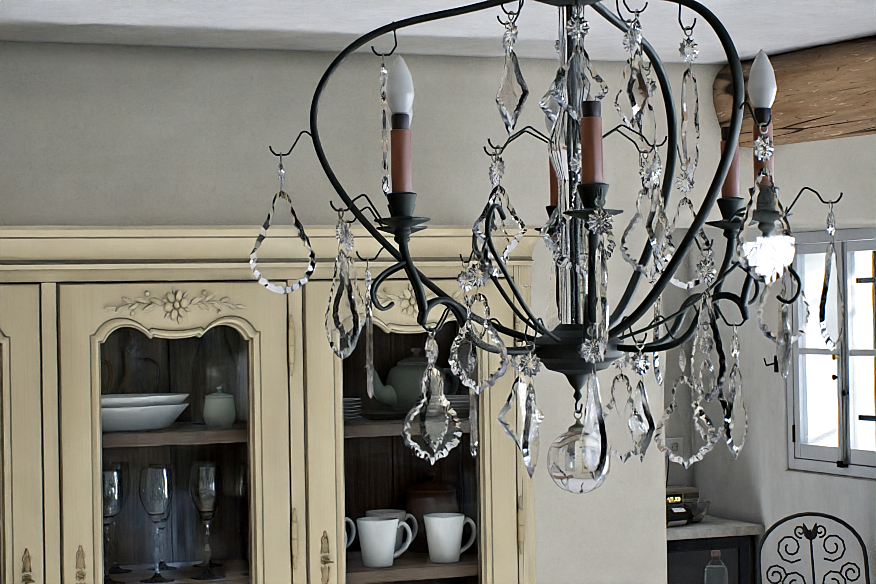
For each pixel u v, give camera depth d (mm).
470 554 4518
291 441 4174
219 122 4542
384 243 2581
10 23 4101
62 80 4414
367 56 4673
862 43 4523
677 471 9388
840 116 4596
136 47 4475
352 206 2581
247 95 4567
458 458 4711
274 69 4591
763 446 8848
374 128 4677
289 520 4163
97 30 4224
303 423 4184
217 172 4539
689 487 9236
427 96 4726
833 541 8356
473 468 4661
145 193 4478
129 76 4468
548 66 4841
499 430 4336
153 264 4064
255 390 4135
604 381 4884
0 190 4362
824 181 5118
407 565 4344
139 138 4475
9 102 4371
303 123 4614
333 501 4197
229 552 4512
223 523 4508
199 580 4159
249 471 4150
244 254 4138
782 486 8710
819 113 4652
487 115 4781
